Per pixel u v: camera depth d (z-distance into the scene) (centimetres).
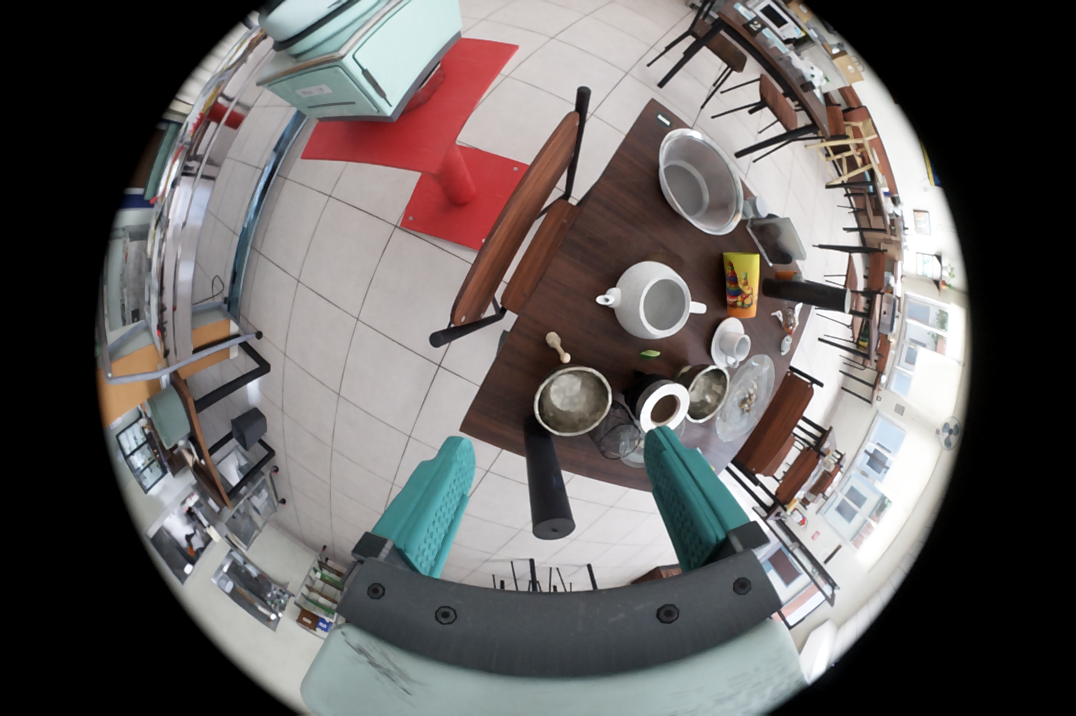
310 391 114.9
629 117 88.7
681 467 7.6
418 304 108.8
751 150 79.7
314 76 8.5
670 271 31.8
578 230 36.4
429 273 105.4
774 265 40.5
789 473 87.4
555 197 100.7
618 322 41.1
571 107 86.3
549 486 27.1
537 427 40.1
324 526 154.8
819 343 145.1
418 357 115.7
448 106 28.2
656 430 10.4
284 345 105.2
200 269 72.3
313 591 109.5
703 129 89.8
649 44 66.9
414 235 99.7
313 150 26.1
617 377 44.0
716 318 42.7
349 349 111.0
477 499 145.3
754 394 48.9
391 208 94.5
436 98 27.3
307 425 121.1
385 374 116.6
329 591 136.8
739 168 97.5
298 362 109.2
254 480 100.3
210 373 98.7
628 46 69.1
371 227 95.8
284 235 87.5
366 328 109.1
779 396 59.0
